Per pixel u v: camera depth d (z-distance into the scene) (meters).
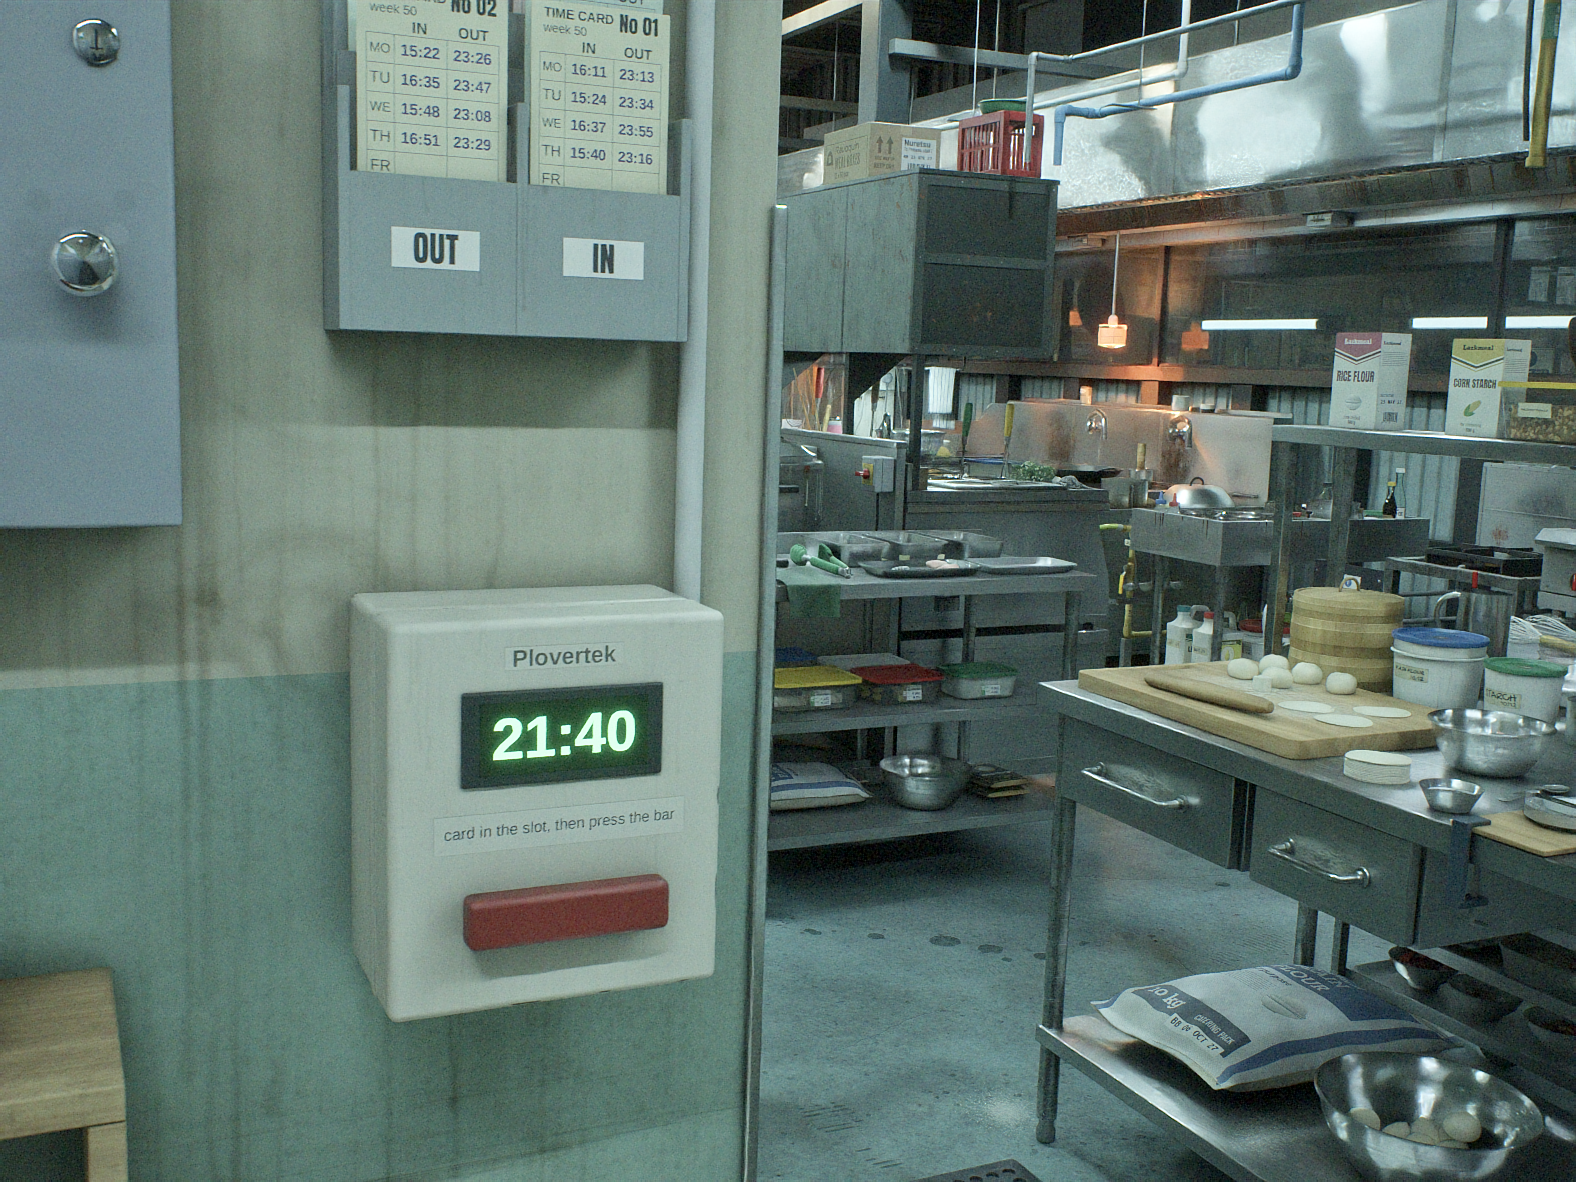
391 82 0.887
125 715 0.930
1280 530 2.941
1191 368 7.917
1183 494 7.275
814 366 10.222
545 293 0.933
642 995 1.099
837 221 5.100
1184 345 11.493
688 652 0.938
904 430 5.634
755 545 1.084
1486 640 2.658
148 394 0.824
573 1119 1.091
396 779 0.876
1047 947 2.854
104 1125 0.795
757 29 1.030
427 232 0.899
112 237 0.806
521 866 0.914
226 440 0.931
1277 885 2.286
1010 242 4.788
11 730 0.905
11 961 0.924
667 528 1.055
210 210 0.909
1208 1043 2.619
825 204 5.172
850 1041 3.308
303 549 0.959
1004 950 3.852
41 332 0.799
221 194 0.910
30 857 0.920
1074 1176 2.785
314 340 0.943
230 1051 0.985
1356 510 6.209
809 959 3.753
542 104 0.924
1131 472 7.897
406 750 0.876
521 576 1.018
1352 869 2.153
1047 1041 2.858
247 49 0.904
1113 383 8.659
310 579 0.963
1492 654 2.841
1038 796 4.498
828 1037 3.324
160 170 0.811
